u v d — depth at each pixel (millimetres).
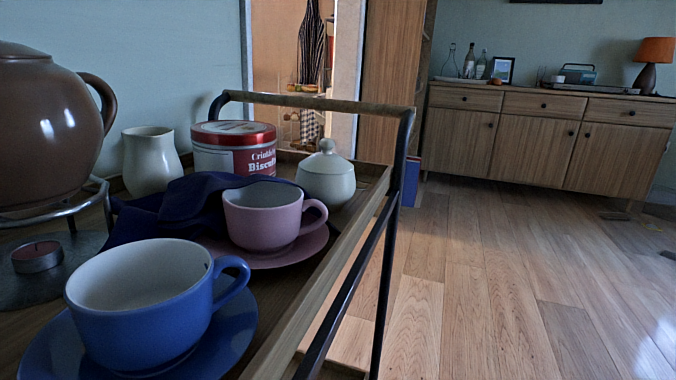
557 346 1229
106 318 187
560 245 1962
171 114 667
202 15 704
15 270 316
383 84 1913
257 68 3455
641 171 2340
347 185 466
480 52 2811
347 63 1840
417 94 2598
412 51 1815
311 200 368
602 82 2622
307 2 3056
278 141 3275
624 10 2453
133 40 565
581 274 1686
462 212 2333
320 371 837
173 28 639
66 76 279
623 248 1973
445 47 2878
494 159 2607
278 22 3246
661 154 2279
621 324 1358
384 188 576
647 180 2346
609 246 1986
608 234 2139
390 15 1794
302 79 3213
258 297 307
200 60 719
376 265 1656
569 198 2728
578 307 1443
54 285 302
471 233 2040
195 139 554
